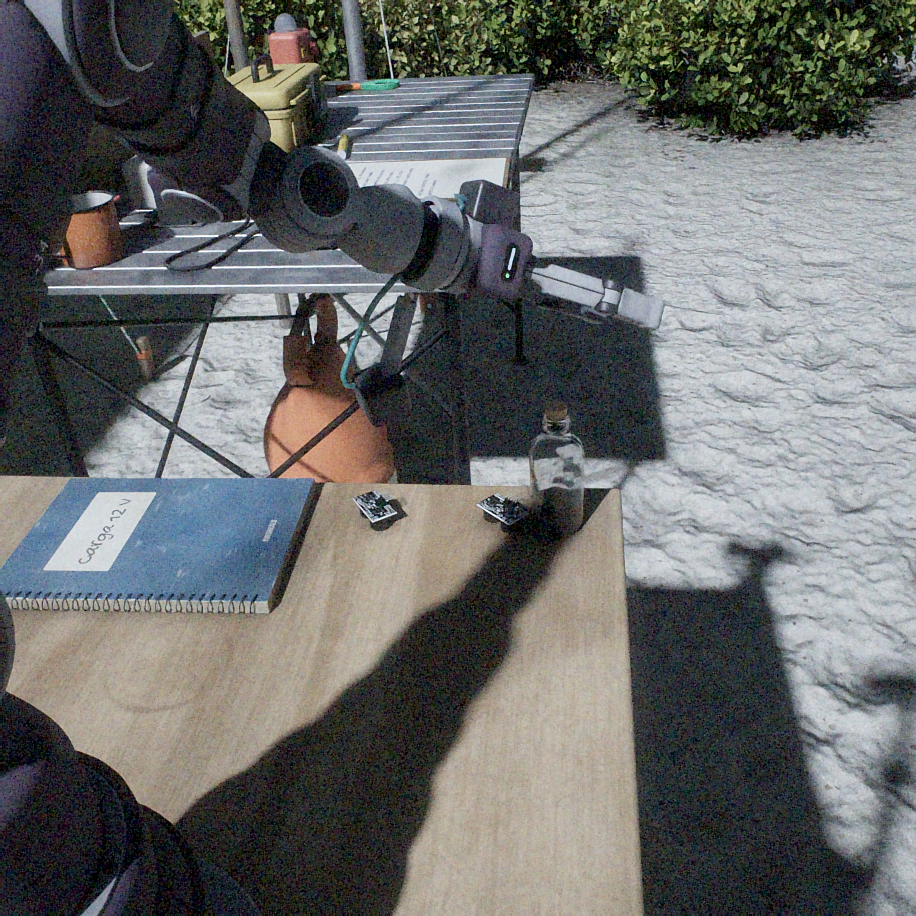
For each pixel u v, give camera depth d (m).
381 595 0.630
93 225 1.190
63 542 0.685
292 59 1.946
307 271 1.162
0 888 0.254
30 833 0.259
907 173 3.755
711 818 1.301
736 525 1.862
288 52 1.941
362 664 0.576
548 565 0.647
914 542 1.784
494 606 0.614
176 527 0.693
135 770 0.517
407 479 2.074
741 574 1.735
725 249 3.157
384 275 1.135
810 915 1.174
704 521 1.879
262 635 0.604
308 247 0.425
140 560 0.661
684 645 1.588
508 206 0.463
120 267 1.215
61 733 0.286
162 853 0.334
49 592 0.635
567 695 0.545
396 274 0.457
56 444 2.299
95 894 0.288
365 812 0.485
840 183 3.696
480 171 1.486
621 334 2.641
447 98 2.001
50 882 0.270
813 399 2.268
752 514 1.890
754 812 1.305
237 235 1.302
